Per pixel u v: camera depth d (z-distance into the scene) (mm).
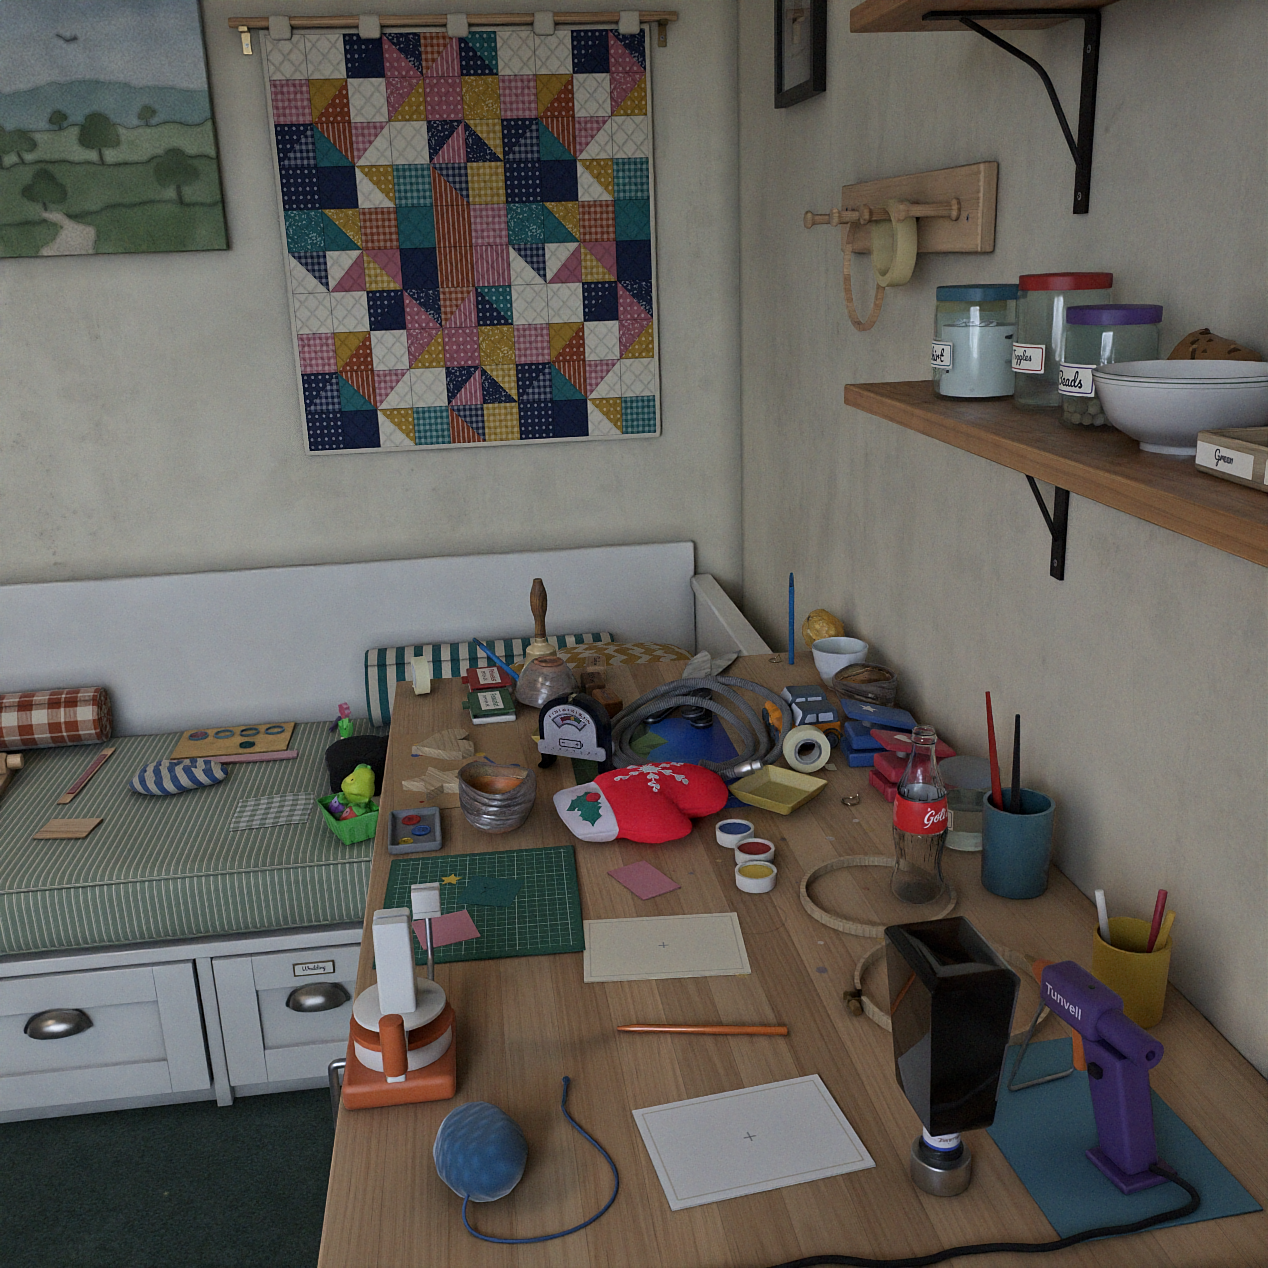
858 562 1894
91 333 2428
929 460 1572
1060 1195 848
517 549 2657
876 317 1602
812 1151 897
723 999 1084
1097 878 1209
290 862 2035
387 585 2599
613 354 2552
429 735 1698
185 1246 1830
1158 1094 946
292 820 2164
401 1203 865
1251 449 690
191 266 2417
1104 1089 865
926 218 1470
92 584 2521
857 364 1831
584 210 2466
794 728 1538
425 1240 832
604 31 2379
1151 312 881
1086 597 1191
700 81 2442
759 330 2414
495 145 2411
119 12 2254
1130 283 1073
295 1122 2084
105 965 2025
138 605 2545
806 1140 908
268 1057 2105
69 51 2261
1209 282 961
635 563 2655
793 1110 940
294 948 2060
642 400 2586
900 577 1711
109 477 2508
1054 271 1208
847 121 1797
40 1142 2059
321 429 2519
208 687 2611
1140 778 1116
